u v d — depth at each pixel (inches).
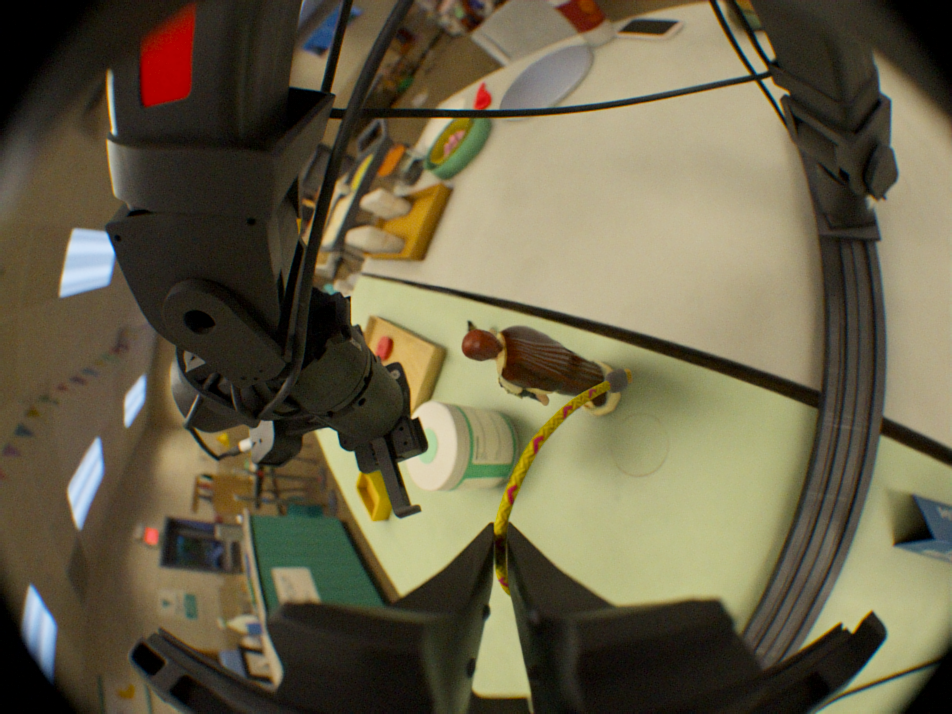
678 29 12.57
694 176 12.14
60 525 32.62
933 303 3.67
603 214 15.83
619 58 16.51
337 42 2.94
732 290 10.51
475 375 20.45
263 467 111.52
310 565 69.13
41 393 32.00
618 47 16.71
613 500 12.48
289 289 5.15
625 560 11.28
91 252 51.46
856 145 2.76
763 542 7.64
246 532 66.38
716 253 11.16
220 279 3.15
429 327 25.59
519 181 21.57
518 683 12.44
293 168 2.98
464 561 3.14
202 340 3.48
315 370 5.55
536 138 21.33
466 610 2.37
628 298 14.02
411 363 26.04
